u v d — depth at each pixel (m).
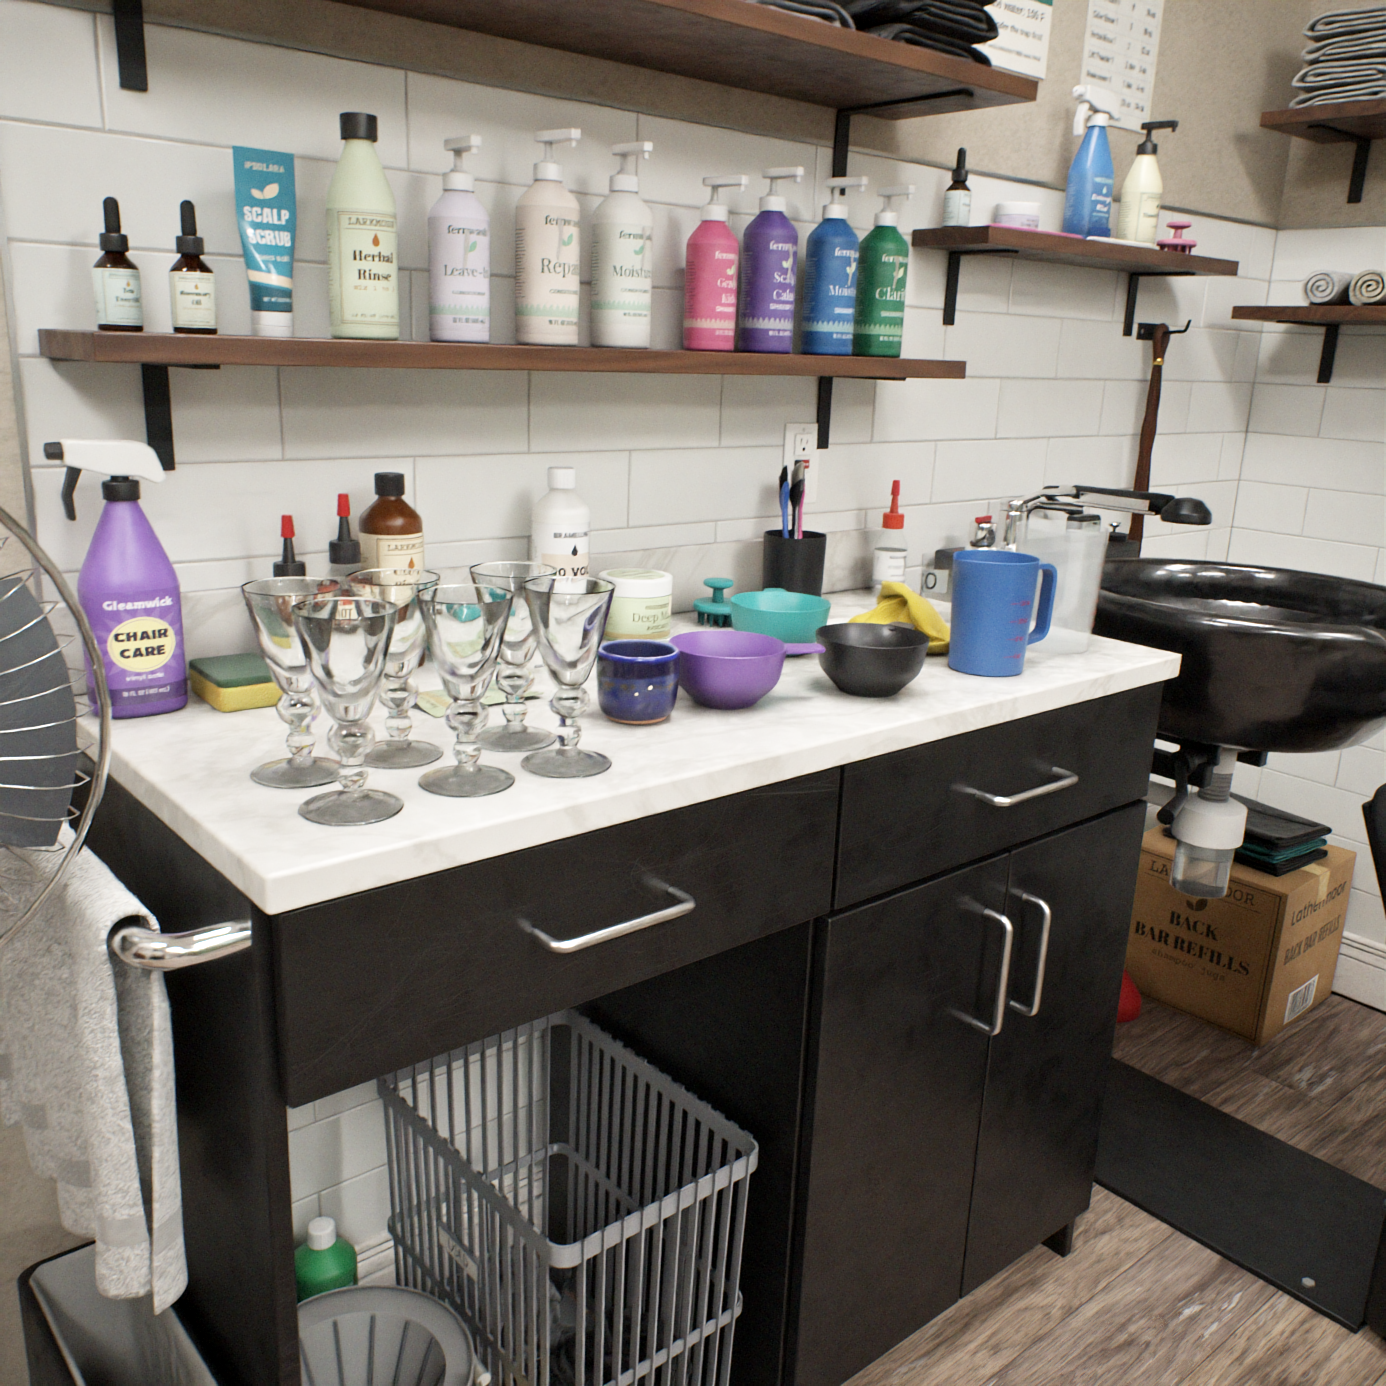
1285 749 1.702
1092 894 1.580
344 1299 1.358
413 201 1.331
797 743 1.154
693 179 1.557
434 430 1.408
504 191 1.396
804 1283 1.365
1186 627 1.640
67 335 1.061
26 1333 1.161
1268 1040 2.416
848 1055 1.321
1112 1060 2.311
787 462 1.765
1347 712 1.638
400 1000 0.936
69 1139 0.995
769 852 1.165
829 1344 1.426
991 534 1.959
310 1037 0.893
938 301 1.899
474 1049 1.542
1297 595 1.995
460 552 1.466
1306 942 2.425
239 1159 0.965
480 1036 0.993
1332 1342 1.679
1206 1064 2.332
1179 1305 1.734
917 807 1.298
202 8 1.158
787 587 1.653
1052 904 1.522
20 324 1.122
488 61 1.349
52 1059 0.978
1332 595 1.953
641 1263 1.257
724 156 1.580
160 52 1.144
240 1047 0.923
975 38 1.544
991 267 1.959
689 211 1.564
